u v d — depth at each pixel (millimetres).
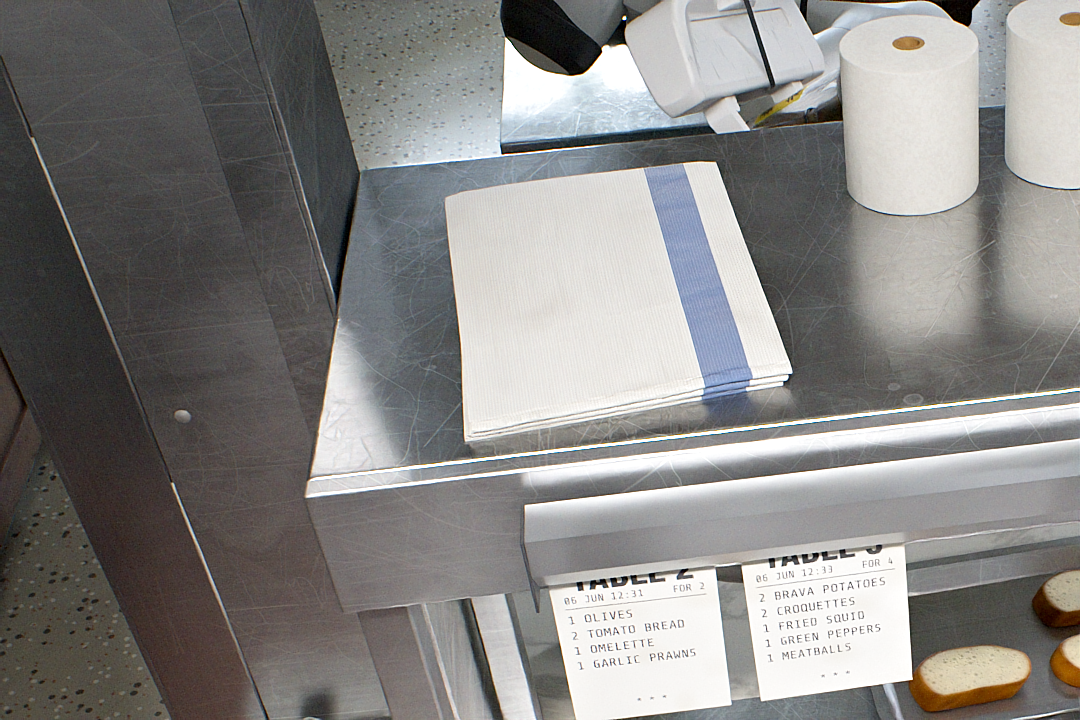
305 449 916
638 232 860
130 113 782
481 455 747
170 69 771
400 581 769
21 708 2693
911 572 1360
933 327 812
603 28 1659
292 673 1020
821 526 739
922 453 765
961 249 865
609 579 770
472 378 776
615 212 877
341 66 4463
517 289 827
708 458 749
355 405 779
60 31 753
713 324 795
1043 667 1296
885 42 868
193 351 867
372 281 862
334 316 865
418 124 4193
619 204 883
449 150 4082
